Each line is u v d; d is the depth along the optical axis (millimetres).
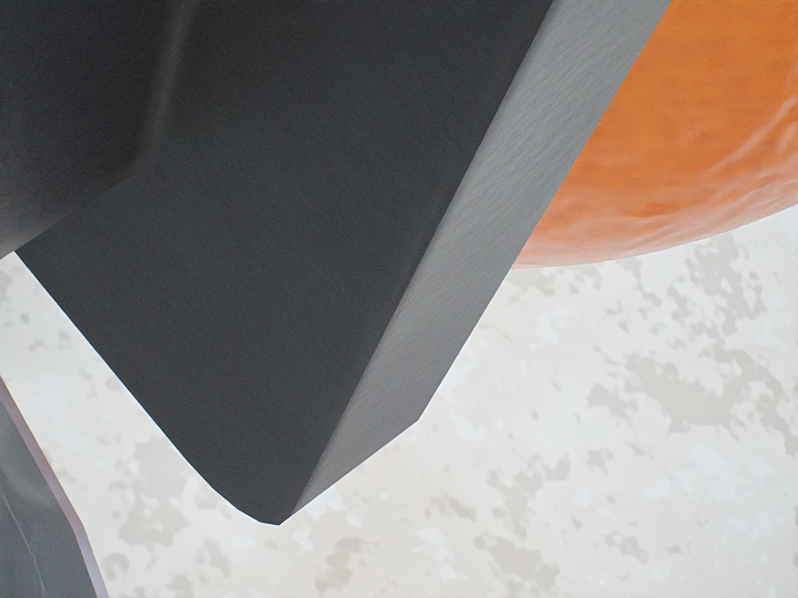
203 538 157
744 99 68
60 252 60
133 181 52
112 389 159
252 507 59
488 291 50
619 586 170
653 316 182
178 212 51
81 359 159
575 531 170
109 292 58
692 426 179
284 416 53
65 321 159
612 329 180
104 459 156
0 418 101
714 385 182
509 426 172
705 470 178
